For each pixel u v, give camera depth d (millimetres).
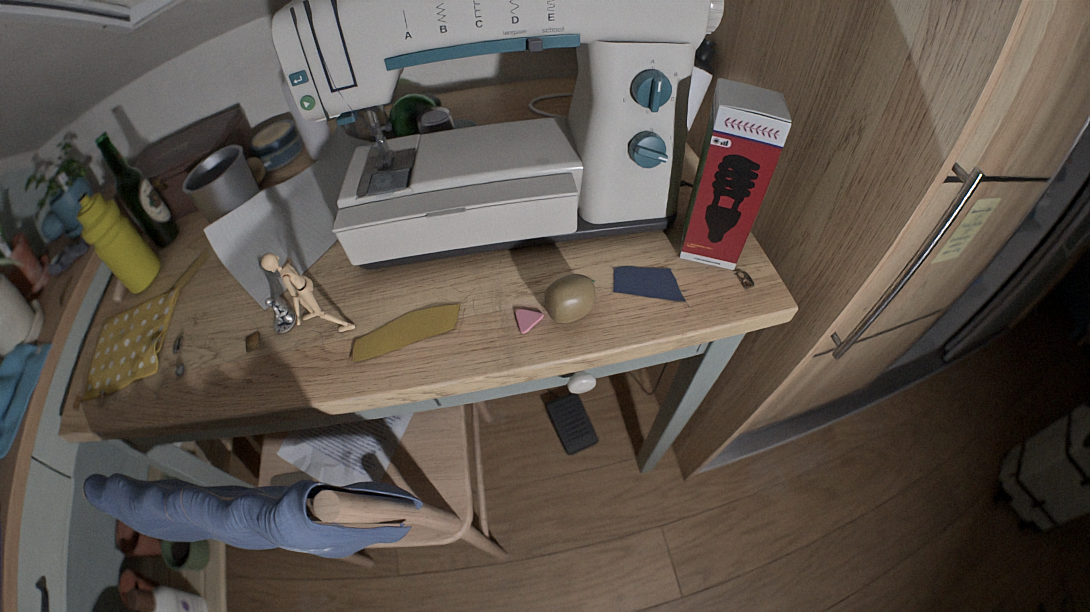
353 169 431
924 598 737
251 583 782
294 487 242
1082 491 534
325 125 670
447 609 817
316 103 312
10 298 259
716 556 895
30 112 260
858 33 280
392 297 428
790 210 461
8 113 204
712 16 330
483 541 687
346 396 358
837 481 986
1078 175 515
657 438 820
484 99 691
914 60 233
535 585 863
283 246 476
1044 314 1324
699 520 953
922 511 895
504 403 1150
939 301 649
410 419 654
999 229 478
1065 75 218
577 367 400
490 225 422
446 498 579
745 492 990
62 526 257
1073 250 573
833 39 313
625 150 404
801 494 974
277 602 766
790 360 513
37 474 240
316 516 243
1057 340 1224
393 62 300
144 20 300
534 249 468
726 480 1013
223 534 235
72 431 289
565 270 449
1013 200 414
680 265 455
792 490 983
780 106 315
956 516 863
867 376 925
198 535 303
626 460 1055
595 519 963
